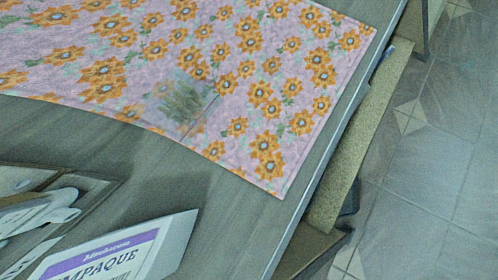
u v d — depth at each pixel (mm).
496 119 1261
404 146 1233
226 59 537
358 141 1038
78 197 458
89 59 546
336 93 506
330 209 961
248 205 450
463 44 1396
